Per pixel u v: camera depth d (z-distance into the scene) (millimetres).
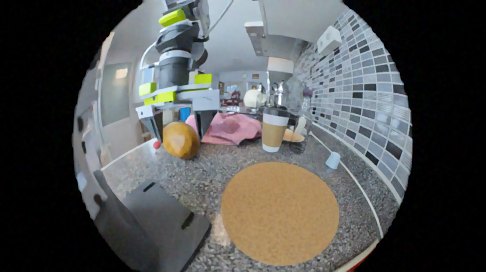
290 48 581
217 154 219
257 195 116
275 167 175
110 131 635
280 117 198
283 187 129
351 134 175
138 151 176
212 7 423
